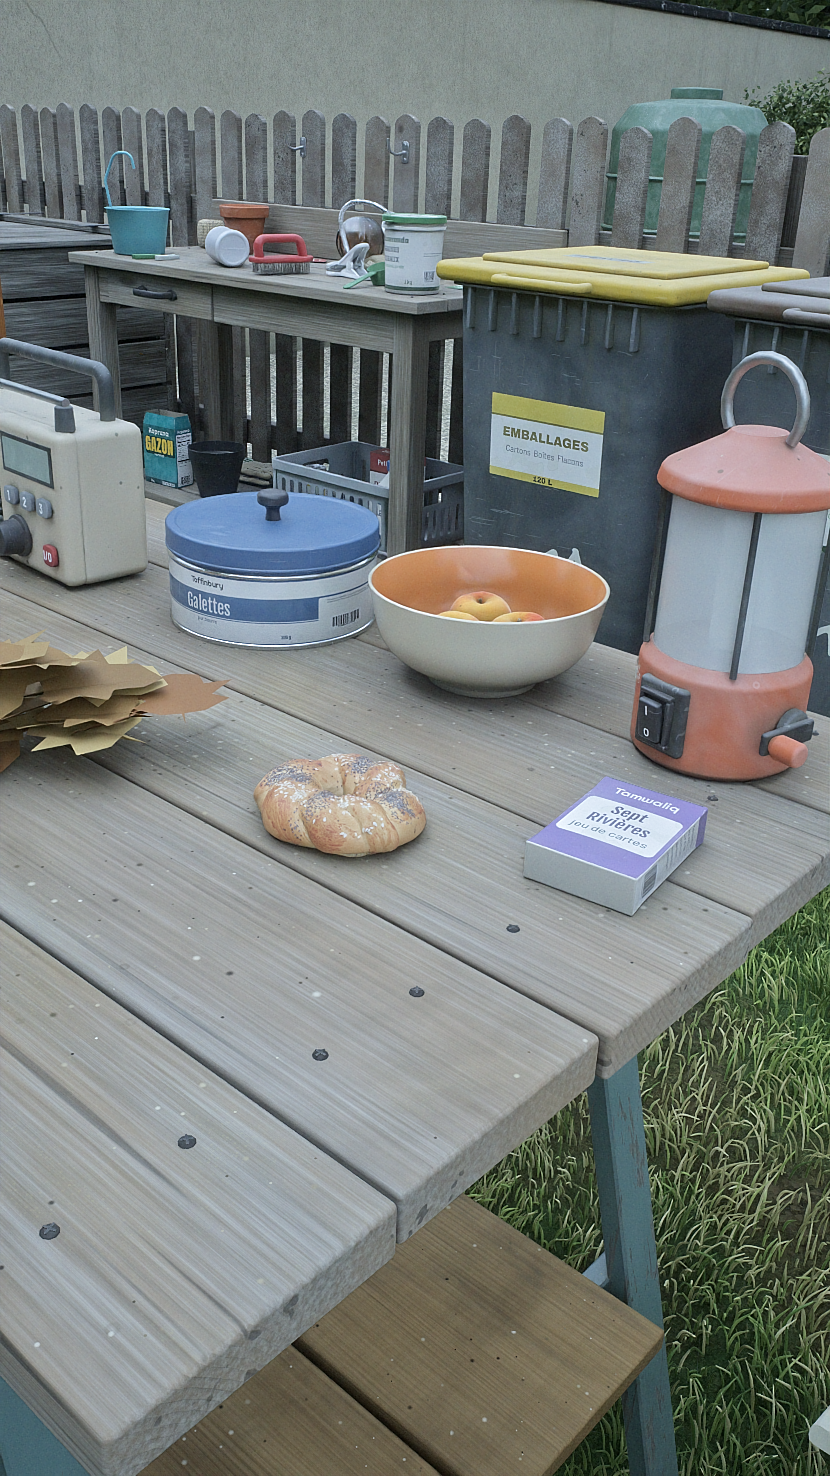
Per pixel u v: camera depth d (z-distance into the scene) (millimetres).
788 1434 1225
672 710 747
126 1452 378
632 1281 1026
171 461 3393
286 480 3040
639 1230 1026
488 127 3011
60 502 996
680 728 749
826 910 2029
